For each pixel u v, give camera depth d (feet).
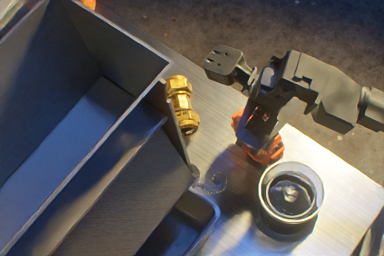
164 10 7.378
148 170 3.230
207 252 3.777
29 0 4.427
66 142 3.042
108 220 3.155
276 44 7.185
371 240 5.662
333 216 3.831
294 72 3.045
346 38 7.195
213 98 4.122
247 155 3.980
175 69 4.202
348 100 3.054
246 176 3.933
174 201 3.393
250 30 7.257
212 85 4.154
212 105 4.105
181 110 3.945
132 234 3.273
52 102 3.001
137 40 2.690
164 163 3.283
